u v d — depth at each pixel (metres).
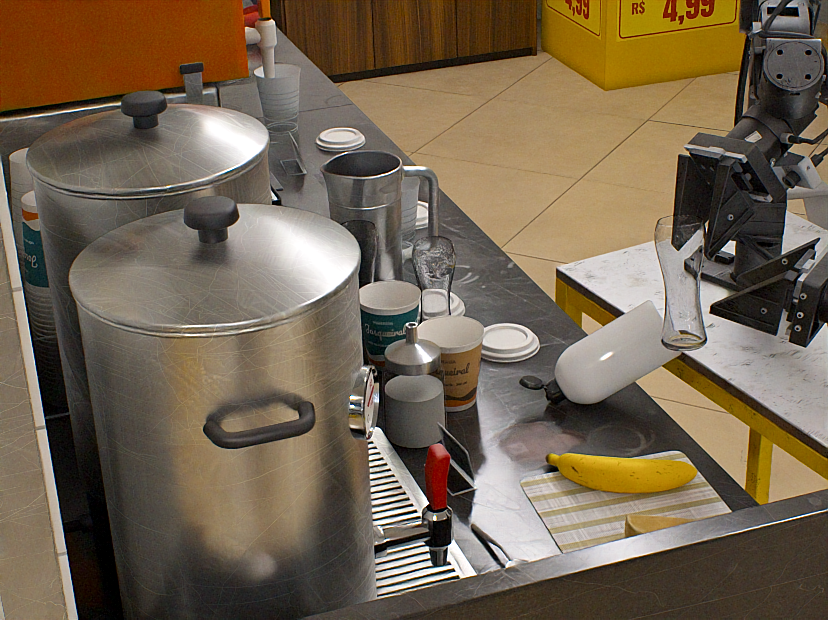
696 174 1.629
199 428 1.073
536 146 5.090
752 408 1.785
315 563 1.153
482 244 2.198
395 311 1.819
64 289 1.342
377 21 5.687
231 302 1.050
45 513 1.014
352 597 1.201
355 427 1.141
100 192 1.266
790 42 1.552
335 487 1.143
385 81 5.767
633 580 1.181
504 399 1.797
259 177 1.340
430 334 1.791
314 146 2.584
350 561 1.186
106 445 1.132
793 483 3.230
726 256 2.085
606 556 1.177
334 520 1.153
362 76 5.791
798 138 1.575
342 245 1.135
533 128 5.247
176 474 1.095
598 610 1.182
